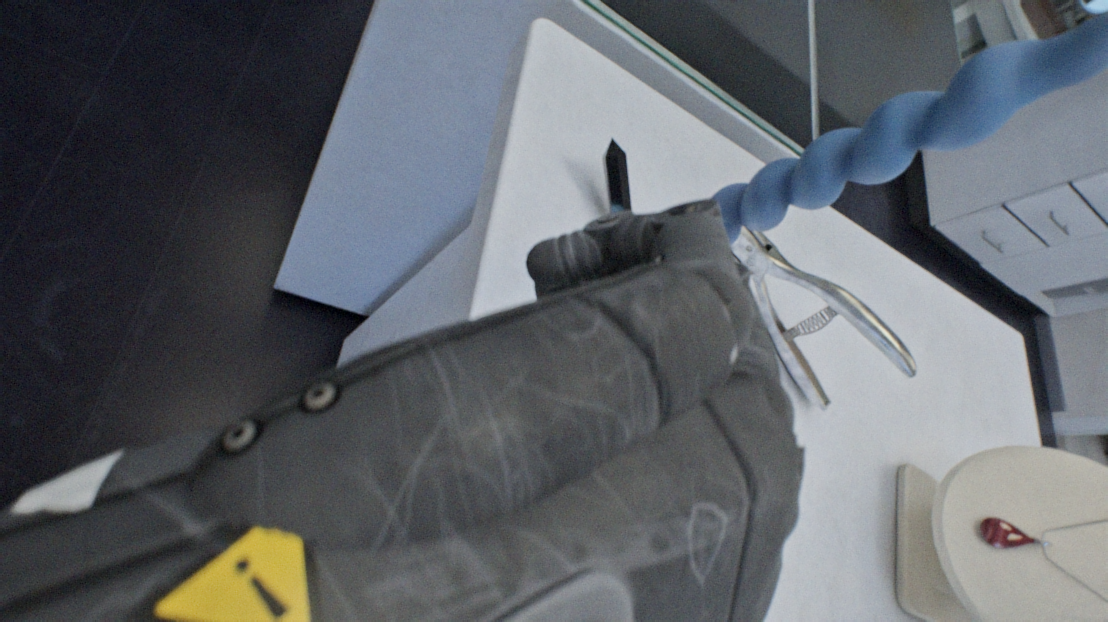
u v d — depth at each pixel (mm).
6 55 881
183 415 902
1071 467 342
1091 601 298
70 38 934
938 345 478
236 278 991
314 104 1144
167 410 892
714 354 55
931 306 488
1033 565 308
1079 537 311
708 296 56
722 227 79
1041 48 131
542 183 272
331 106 1164
